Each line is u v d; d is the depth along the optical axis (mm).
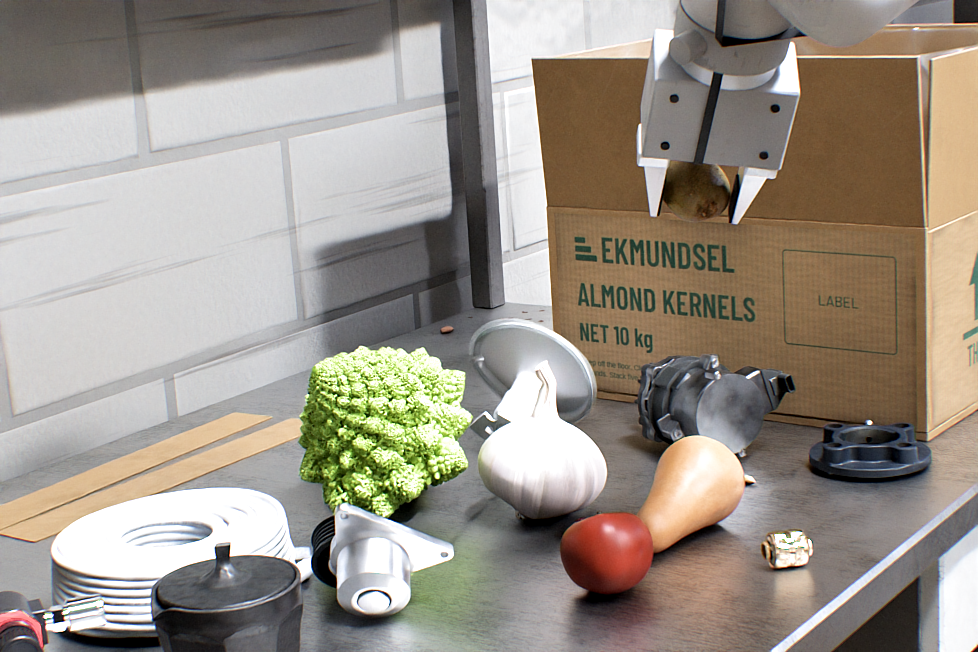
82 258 1704
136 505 1339
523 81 2286
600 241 1714
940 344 1558
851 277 1564
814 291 1589
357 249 2038
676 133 1194
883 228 1536
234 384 1891
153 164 1771
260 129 1891
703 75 1161
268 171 1907
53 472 1633
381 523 1227
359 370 1432
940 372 1563
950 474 1468
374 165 2051
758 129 1189
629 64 1638
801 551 1278
